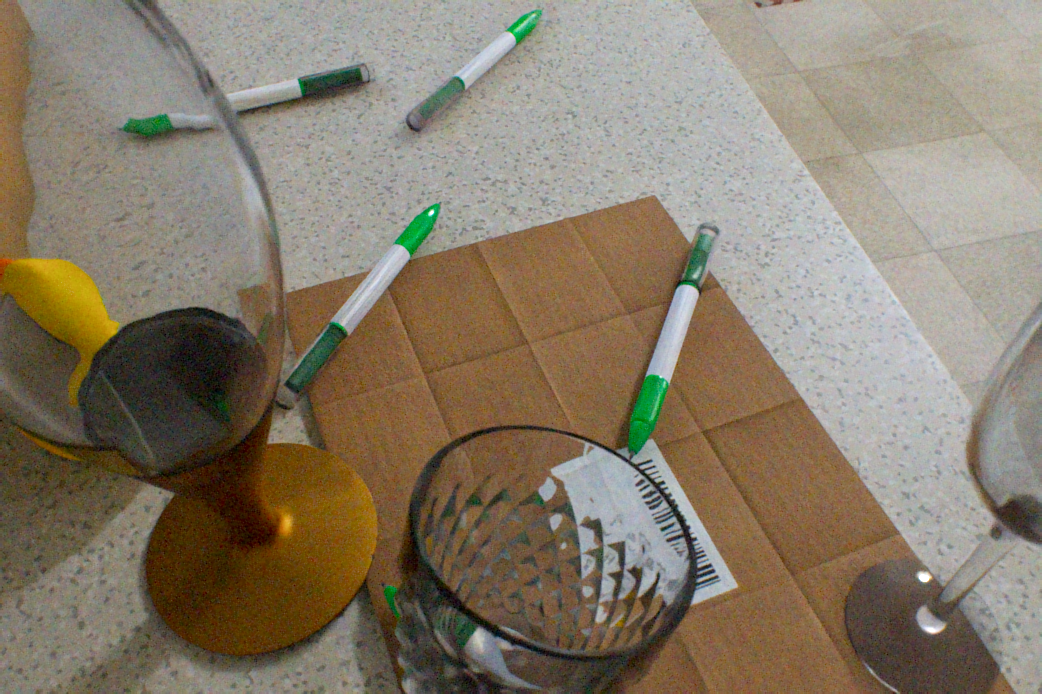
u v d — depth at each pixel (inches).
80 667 13.60
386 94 22.54
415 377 16.86
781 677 13.47
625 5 25.22
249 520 13.54
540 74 23.14
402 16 24.74
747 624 13.97
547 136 21.58
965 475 15.87
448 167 20.84
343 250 19.13
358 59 23.46
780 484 15.52
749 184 20.59
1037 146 78.80
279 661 13.69
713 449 15.95
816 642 13.80
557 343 17.41
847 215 73.05
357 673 13.59
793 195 20.38
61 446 9.61
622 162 21.02
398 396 16.58
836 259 19.14
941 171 76.57
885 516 15.16
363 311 17.55
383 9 24.94
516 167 20.87
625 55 23.71
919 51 87.64
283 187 20.35
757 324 17.98
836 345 17.67
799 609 14.13
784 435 16.15
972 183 75.66
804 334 17.84
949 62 86.54
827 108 81.83
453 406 16.46
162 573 14.36
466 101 22.40
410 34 24.20
